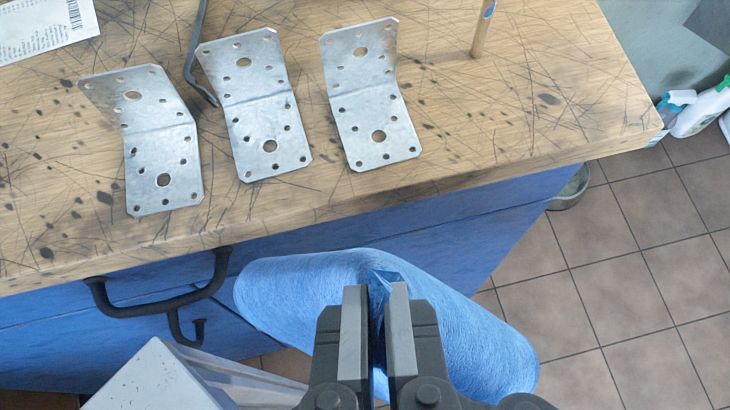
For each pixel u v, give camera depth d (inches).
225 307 26.01
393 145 14.28
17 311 18.79
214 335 31.18
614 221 50.97
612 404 44.21
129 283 18.97
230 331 31.23
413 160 14.18
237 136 14.47
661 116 51.69
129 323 24.03
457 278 33.34
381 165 14.04
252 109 14.82
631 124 14.55
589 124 14.57
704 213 51.17
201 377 12.04
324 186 13.91
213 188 13.93
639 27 41.46
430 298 6.34
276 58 13.60
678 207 51.47
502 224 24.06
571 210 51.50
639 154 53.93
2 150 14.51
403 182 13.92
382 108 14.77
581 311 47.47
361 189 13.85
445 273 30.99
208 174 14.10
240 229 13.83
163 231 13.45
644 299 47.82
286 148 14.29
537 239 50.33
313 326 8.16
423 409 3.77
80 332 23.42
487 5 13.49
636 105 14.81
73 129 14.75
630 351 45.96
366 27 12.64
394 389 4.21
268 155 14.21
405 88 15.14
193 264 18.78
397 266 6.05
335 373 4.43
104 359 29.94
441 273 30.71
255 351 40.57
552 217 51.23
